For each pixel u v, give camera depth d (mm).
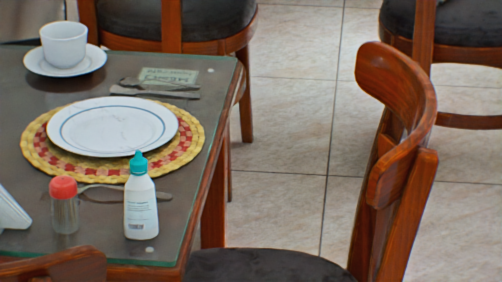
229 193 3456
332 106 3969
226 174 2421
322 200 3481
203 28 3259
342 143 3762
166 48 3163
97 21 3321
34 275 1600
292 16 4582
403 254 1955
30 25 3788
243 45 3345
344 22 4539
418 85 2063
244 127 3734
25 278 1597
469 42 3244
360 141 3774
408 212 1922
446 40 3252
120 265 1776
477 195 3510
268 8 4645
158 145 2003
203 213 2432
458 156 3699
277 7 4653
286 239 3311
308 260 2321
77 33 2307
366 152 3716
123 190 1910
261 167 3635
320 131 3826
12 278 1590
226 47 3296
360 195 2275
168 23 3133
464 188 3542
